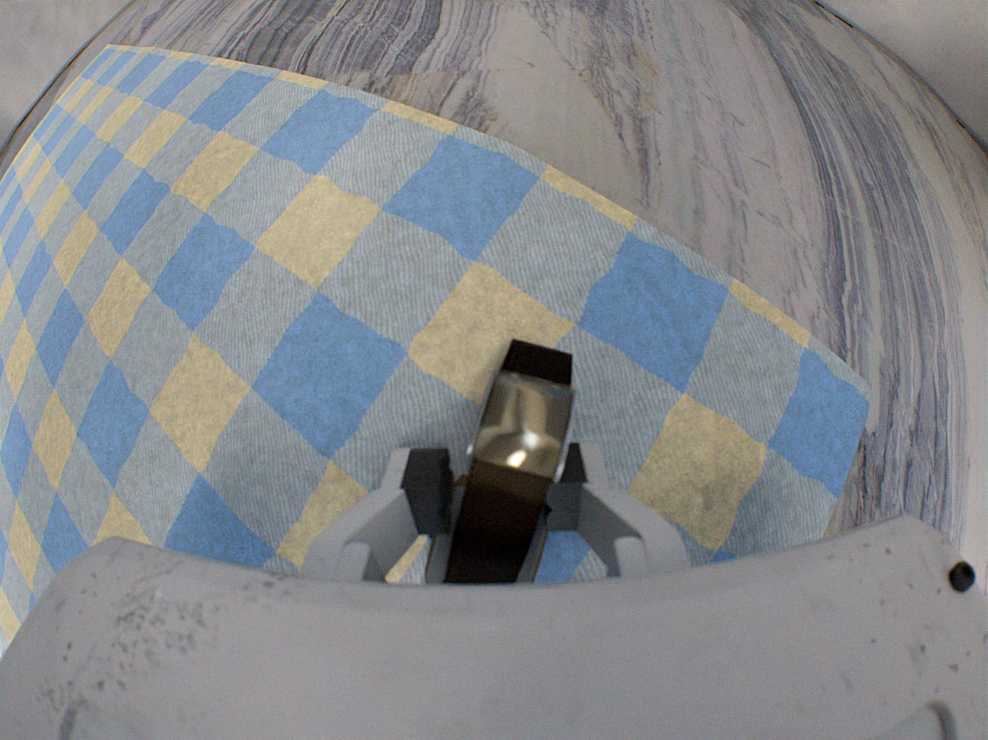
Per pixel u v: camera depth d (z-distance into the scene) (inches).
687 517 4.42
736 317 4.89
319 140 5.75
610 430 4.67
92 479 4.75
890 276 5.07
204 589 2.19
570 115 5.78
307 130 5.82
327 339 4.97
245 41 6.92
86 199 6.07
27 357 5.32
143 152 6.15
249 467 4.67
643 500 4.49
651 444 4.62
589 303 4.99
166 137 6.17
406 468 3.83
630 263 5.08
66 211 6.09
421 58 6.23
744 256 5.19
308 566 2.77
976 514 4.04
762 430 4.58
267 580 2.34
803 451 4.49
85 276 5.57
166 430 4.87
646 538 2.82
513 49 6.20
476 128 5.77
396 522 3.56
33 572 4.37
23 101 7.85
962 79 4.94
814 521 4.29
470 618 2.11
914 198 5.43
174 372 5.04
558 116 5.78
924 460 4.40
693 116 5.76
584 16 6.45
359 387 4.83
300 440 4.71
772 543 4.28
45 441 4.91
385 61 6.27
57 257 5.79
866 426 4.60
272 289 5.21
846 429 4.51
